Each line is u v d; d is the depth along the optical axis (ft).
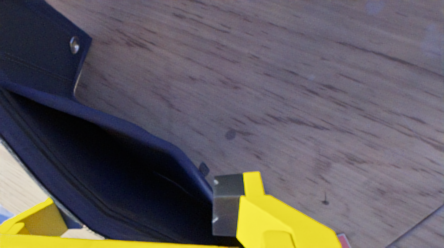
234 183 0.252
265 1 0.419
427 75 0.378
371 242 0.479
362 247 0.487
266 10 0.422
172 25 0.482
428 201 0.427
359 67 0.403
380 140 0.423
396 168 0.428
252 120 0.485
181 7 0.466
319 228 0.172
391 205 0.448
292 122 0.461
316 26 0.405
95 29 0.538
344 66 0.409
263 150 0.495
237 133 0.502
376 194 0.451
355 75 0.408
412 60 0.378
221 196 0.241
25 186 0.780
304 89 0.439
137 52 0.522
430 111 0.389
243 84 0.470
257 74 0.457
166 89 0.525
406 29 0.370
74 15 0.545
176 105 0.528
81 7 0.534
